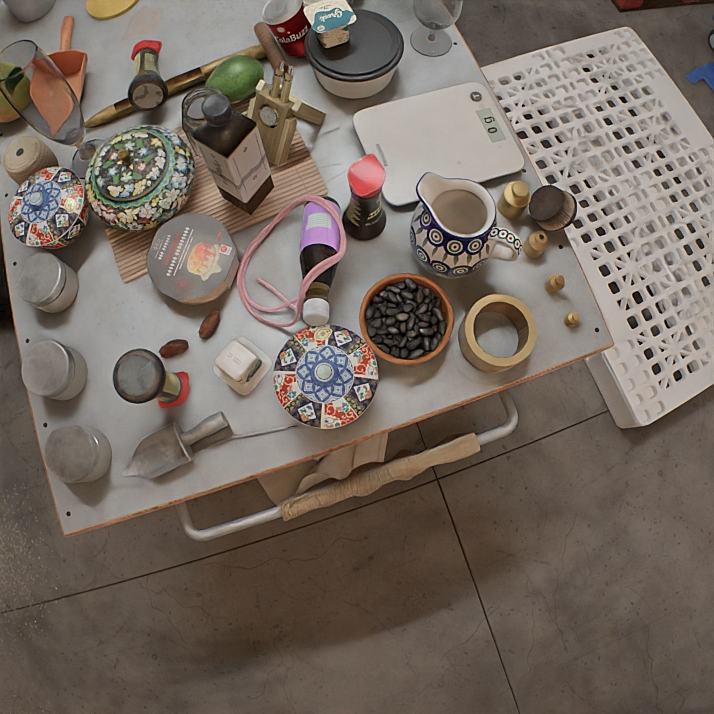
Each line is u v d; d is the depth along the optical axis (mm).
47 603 1452
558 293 748
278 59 794
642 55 1637
